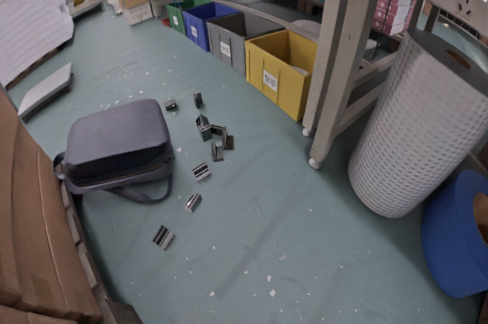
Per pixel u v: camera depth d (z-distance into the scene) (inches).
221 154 30.55
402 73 15.29
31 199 13.20
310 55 38.41
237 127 34.78
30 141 18.08
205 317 18.68
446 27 111.60
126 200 26.98
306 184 27.99
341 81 18.58
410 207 21.45
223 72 45.65
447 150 13.72
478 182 17.93
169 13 64.05
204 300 19.75
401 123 16.63
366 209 25.28
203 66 47.85
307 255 22.37
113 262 21.72
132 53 57.15
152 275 21.15
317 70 24.61
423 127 14.64
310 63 39.48
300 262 21.95
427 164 15.83
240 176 29.06
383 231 23.25
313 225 24.50
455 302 15.70
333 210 25.53
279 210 25.90
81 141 21.04
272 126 34.73
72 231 18.18
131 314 17.08
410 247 21.49
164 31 66.75
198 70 46.78
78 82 50.05
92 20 107.00
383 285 19.32
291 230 24.28
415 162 16.88
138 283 20.48
